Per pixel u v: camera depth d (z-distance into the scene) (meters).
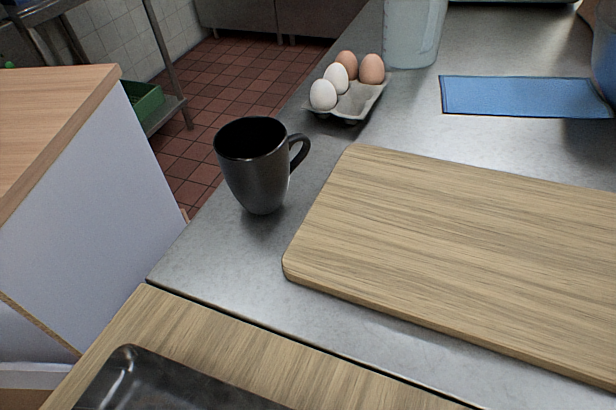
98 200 0.662
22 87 0.679
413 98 0.641
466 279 0.378
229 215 0.492
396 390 0.330
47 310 0.545
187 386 0.339
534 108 0.584
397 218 0.440
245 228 0.475
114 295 0.706
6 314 0.862
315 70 0.739
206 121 2.310
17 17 1.258
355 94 0.639
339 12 2.515
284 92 2.461
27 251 0.512
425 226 0.428
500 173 0.475
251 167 0.403
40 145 0.545
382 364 0.346
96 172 0.657
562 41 0.731
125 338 0.387
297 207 0.491
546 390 0.319
